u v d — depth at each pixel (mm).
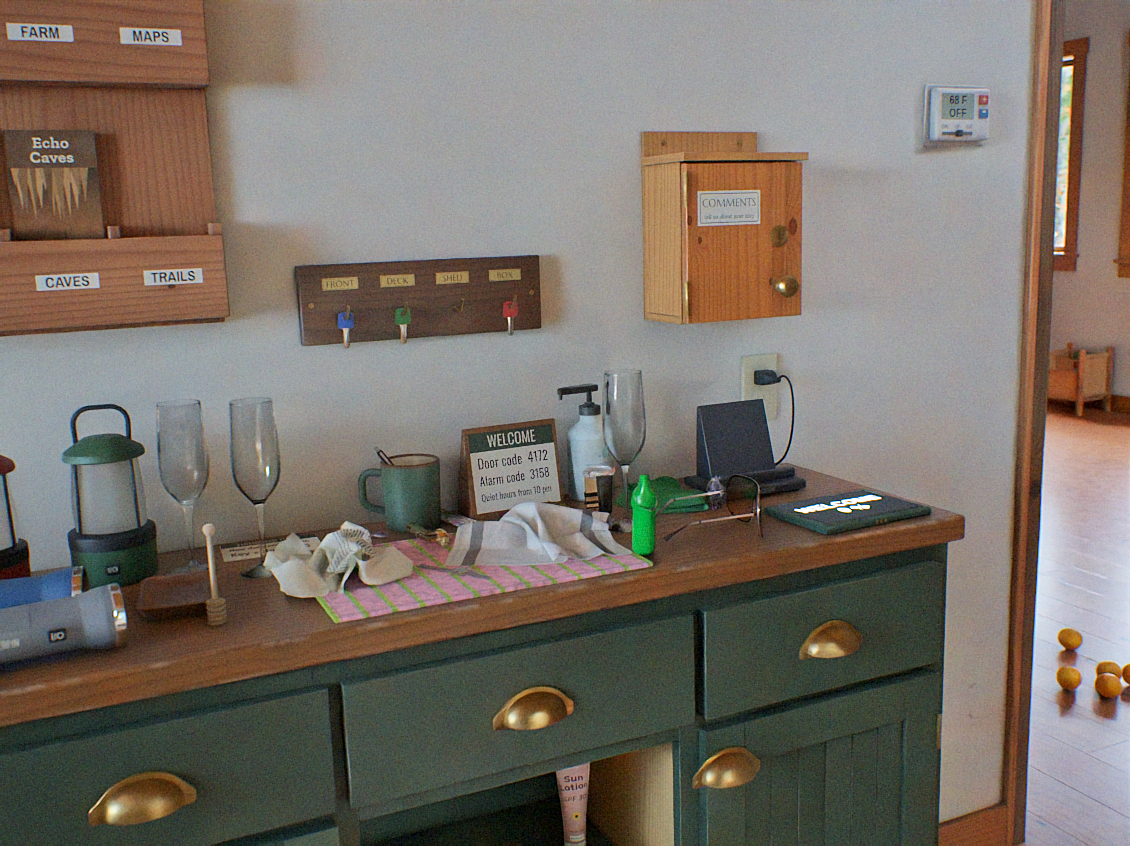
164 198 1426
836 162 1877
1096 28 6963
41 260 1335
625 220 1725
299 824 1212
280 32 1468
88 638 1110
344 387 1576
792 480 1693
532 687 1284
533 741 1299
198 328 1480
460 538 1449
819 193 1871
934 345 2029
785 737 1461
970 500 2126
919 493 2068
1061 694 3037
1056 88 2061
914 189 1956
